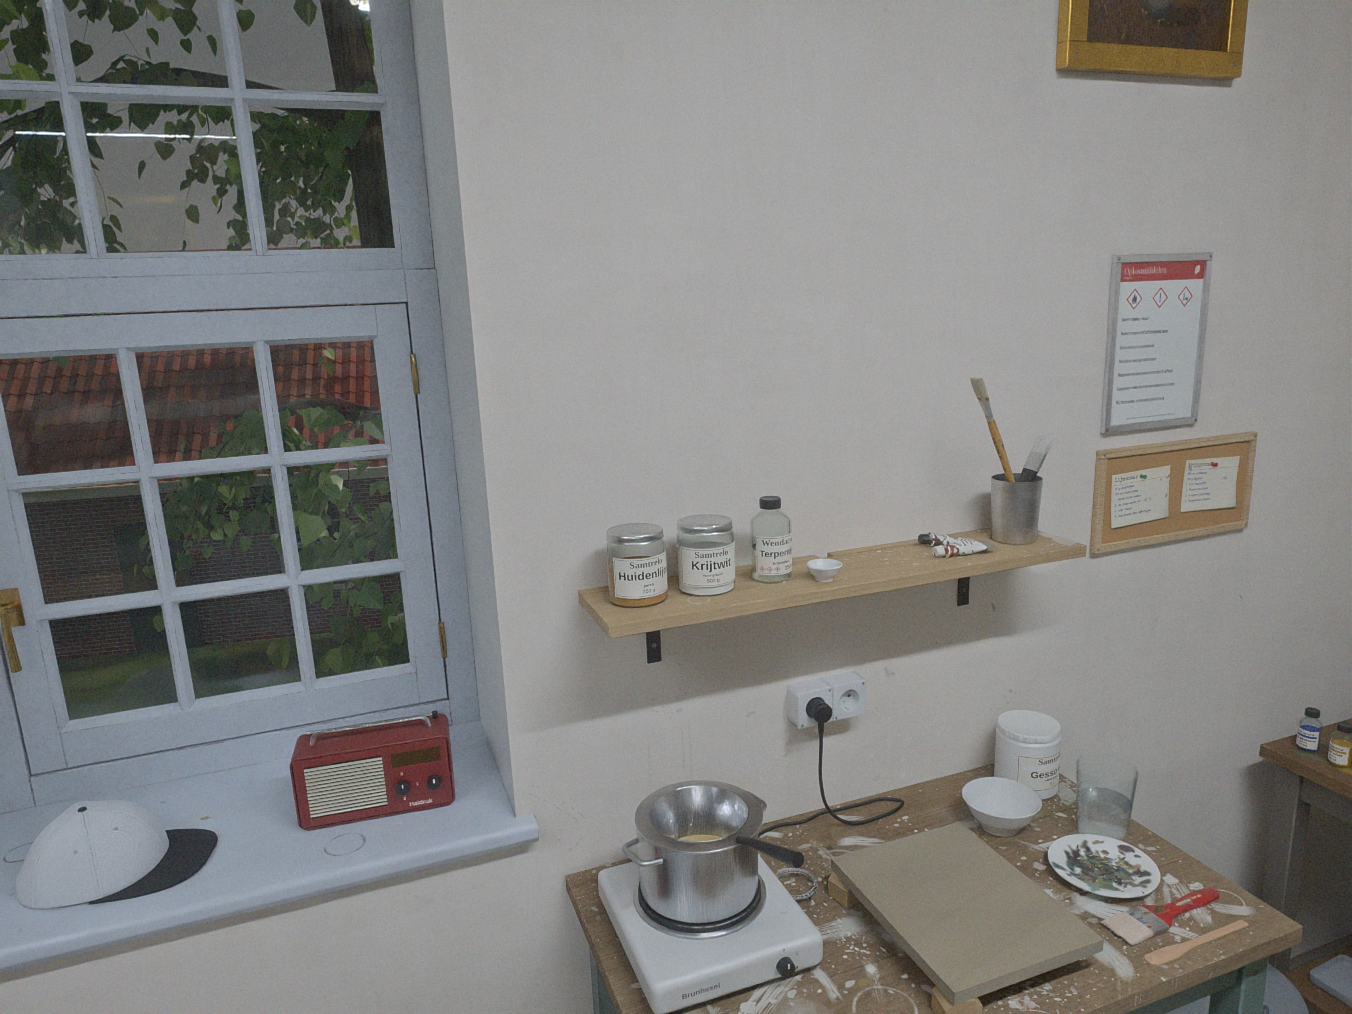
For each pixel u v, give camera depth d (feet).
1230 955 4.036
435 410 5.275
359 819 4.649
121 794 5.035
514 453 4.266
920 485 5.135
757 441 4.710
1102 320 5.366
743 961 3.856
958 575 4.654
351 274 4.970
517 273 4.106
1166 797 6.435
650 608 4.207
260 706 5.263
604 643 4.628
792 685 5.061
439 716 4.894
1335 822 7.232
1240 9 5.163
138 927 3.983
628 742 4.793
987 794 5.208
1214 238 5.551
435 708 5.635
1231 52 5.204
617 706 4.727
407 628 5.523
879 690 5.323
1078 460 5.517
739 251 4.466
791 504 4.858
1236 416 5.925
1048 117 4.950
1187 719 6.349
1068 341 5.307
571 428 4.340
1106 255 5.280
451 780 4.960
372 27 4.869
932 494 5.177
